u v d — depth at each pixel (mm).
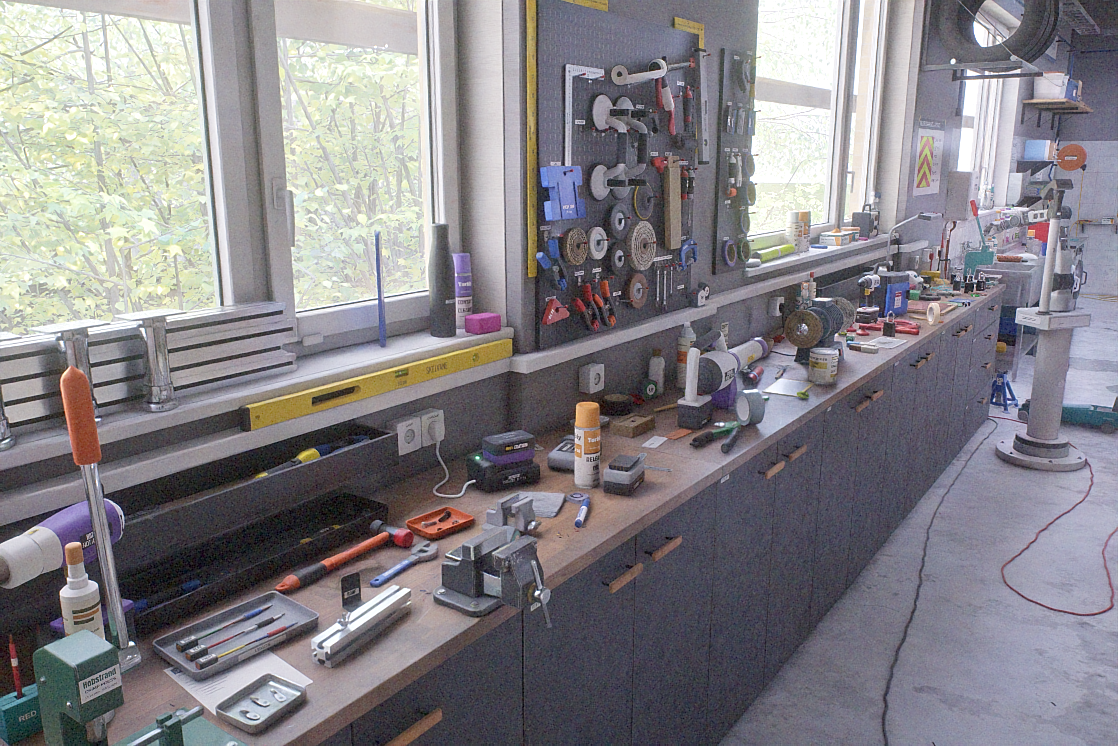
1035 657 3214
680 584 2333
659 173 3039
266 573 1752
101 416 1628
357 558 1854
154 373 1696
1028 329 8127
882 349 3892
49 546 1338
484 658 1658
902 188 5755
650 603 2202
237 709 1337
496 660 1691
